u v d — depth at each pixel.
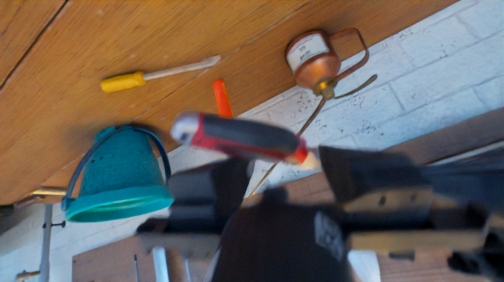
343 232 0.098
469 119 0.357
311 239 0.075
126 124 0.512
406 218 0.098
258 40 0.380
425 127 0.402
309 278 0.062
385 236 0.093
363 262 0.364
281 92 0.558
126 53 0.334
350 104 0.477
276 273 0.062
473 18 0.399
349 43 0.448
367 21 0.402
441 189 0.128
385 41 0.469
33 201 0.752
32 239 1.109
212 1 0.294
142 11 0.282
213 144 0.146
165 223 0.128
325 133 0.491
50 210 0.944
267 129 0.153
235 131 0.141
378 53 0.471
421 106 0.412
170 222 0.128
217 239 0.112
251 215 0.088
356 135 0.458
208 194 0.128
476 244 0.086
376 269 0.354
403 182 0.091
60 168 0.625
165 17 0.298
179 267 0.583
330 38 0.391
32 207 1.192
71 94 0.379
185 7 0.292
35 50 0.290
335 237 0.084
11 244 1.234
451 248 0.089
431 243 0.090
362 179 0.099
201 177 0.124
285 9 0.335
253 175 0.557
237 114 0.605
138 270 0.655
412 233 0.090
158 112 0.499
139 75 0.360
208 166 0.134
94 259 0.775
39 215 1.126
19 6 0.238
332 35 0.385
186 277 0.565
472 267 0.153
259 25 0.351
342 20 0.385
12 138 0.445
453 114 0.385
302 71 0.379
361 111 0.463
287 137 0.158
